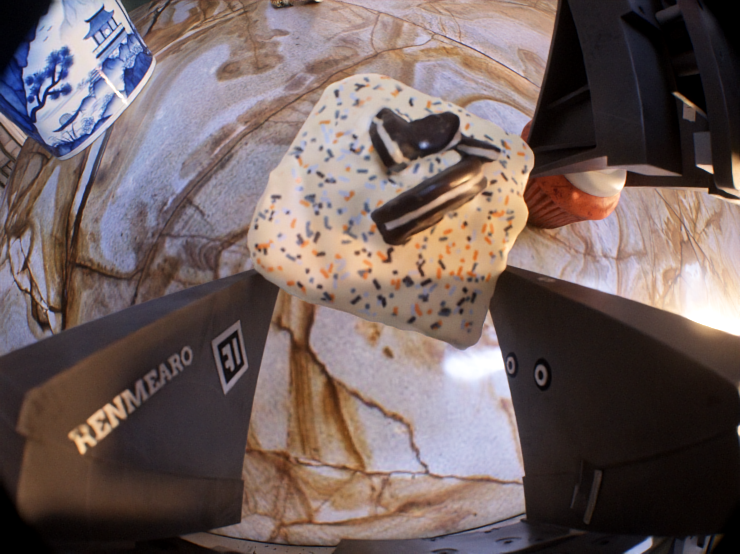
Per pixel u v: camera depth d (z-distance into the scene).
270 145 0.171
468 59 0.207
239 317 0.073
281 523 0.118
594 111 0.056
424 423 0.137
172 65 0.197
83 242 0.148
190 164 0.166
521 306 0.073
